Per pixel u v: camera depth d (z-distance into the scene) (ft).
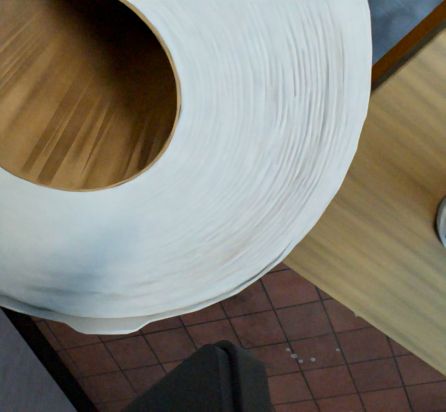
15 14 0.459
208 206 0.382
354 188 1.685
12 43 0.454
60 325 6.302
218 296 0.438
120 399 6.839
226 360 0.226
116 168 0.398
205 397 0.216
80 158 0.418
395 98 1.529
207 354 0.231
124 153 0.413
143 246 0.407
